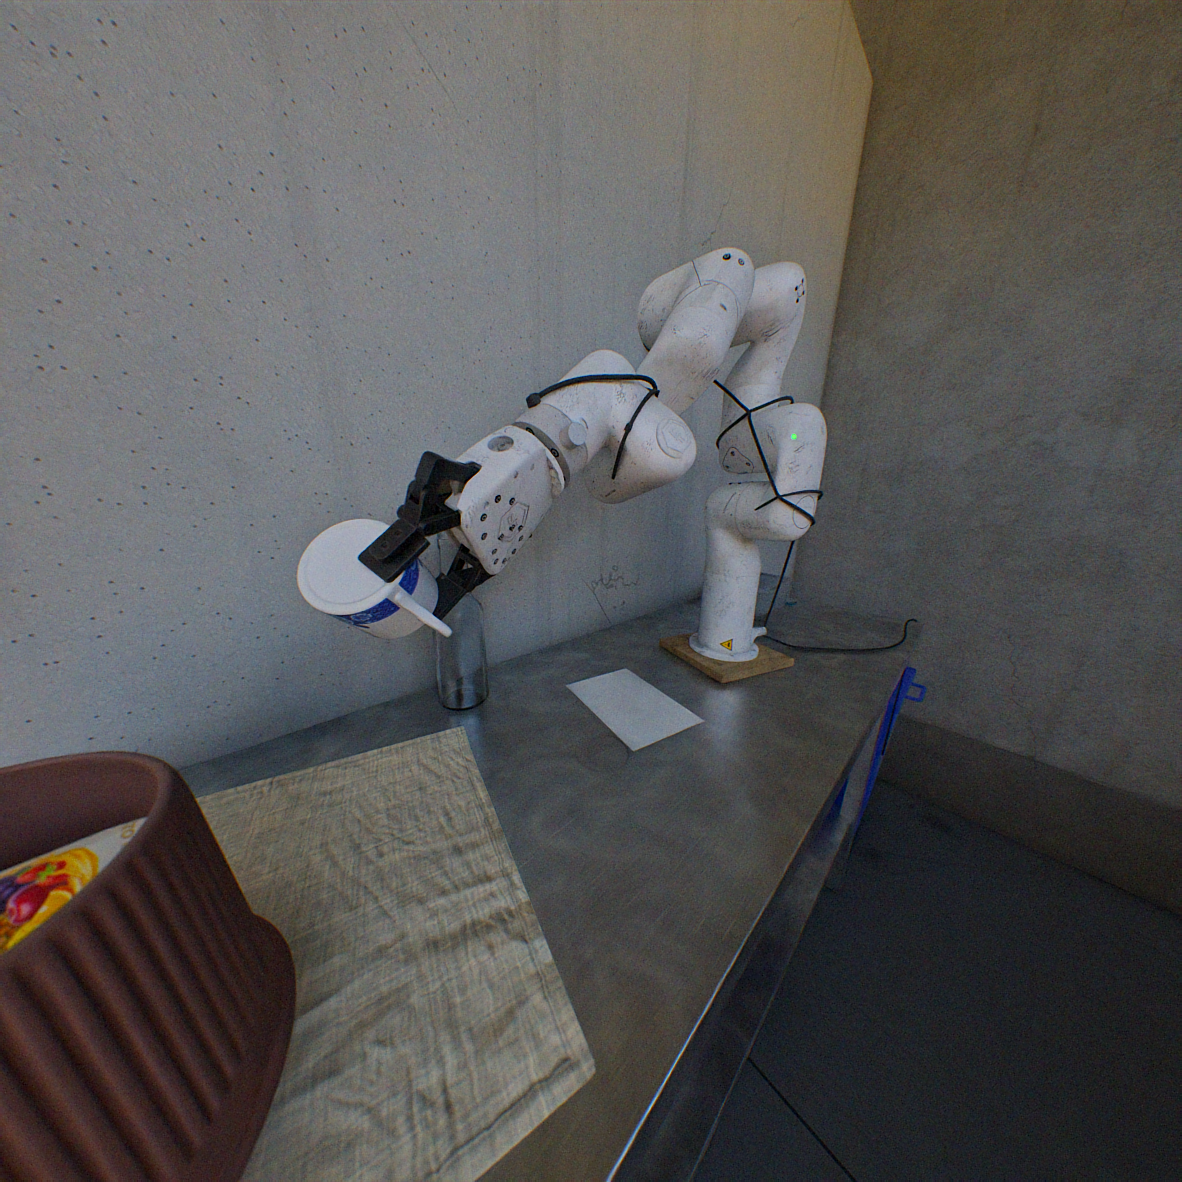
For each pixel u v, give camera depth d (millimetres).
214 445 378
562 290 609
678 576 1021
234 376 378
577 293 629
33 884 139
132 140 311
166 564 372
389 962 236
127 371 332
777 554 1488
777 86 888
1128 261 936
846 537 1488
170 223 332
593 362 332
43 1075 104
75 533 331
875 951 943
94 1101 113
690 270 425
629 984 226
